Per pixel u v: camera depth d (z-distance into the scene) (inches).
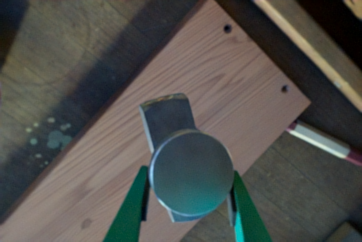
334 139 21.75
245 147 20.40
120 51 18.79
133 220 7.47
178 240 20.97
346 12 21.32
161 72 18.65
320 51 18.71
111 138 18.96
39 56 18.16
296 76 20.78
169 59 18.57
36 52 18.09
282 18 18.00
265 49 20.11
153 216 20.36
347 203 23.34
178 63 18.70
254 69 19.48
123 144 19.14
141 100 18.79
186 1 18.80
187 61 18.76
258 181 21.86
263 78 19.68
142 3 18.45
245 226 7.51
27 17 17.67
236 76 19.39
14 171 19.21
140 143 19.29
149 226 20.46
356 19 21.10
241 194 8.38
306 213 22.96
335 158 22.44
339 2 20.90
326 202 23.04
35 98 18.57
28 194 18.96
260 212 22.37
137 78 18.51
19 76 18.20
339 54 18.93
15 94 18.36
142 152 19.42
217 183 8.10
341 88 20.55
